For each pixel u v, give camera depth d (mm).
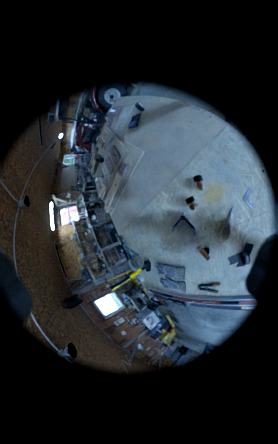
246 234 124
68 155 4425
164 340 1429
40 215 1469
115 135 518
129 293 2777
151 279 755
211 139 109
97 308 1973
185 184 317
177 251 459
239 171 90
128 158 511
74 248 2586
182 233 409
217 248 254
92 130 1508
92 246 2981
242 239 141
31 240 860
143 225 646
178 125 167
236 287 134
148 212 569
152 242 618
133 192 609
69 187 3414
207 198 254
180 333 1549
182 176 313
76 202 3336
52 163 2397
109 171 713
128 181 614
